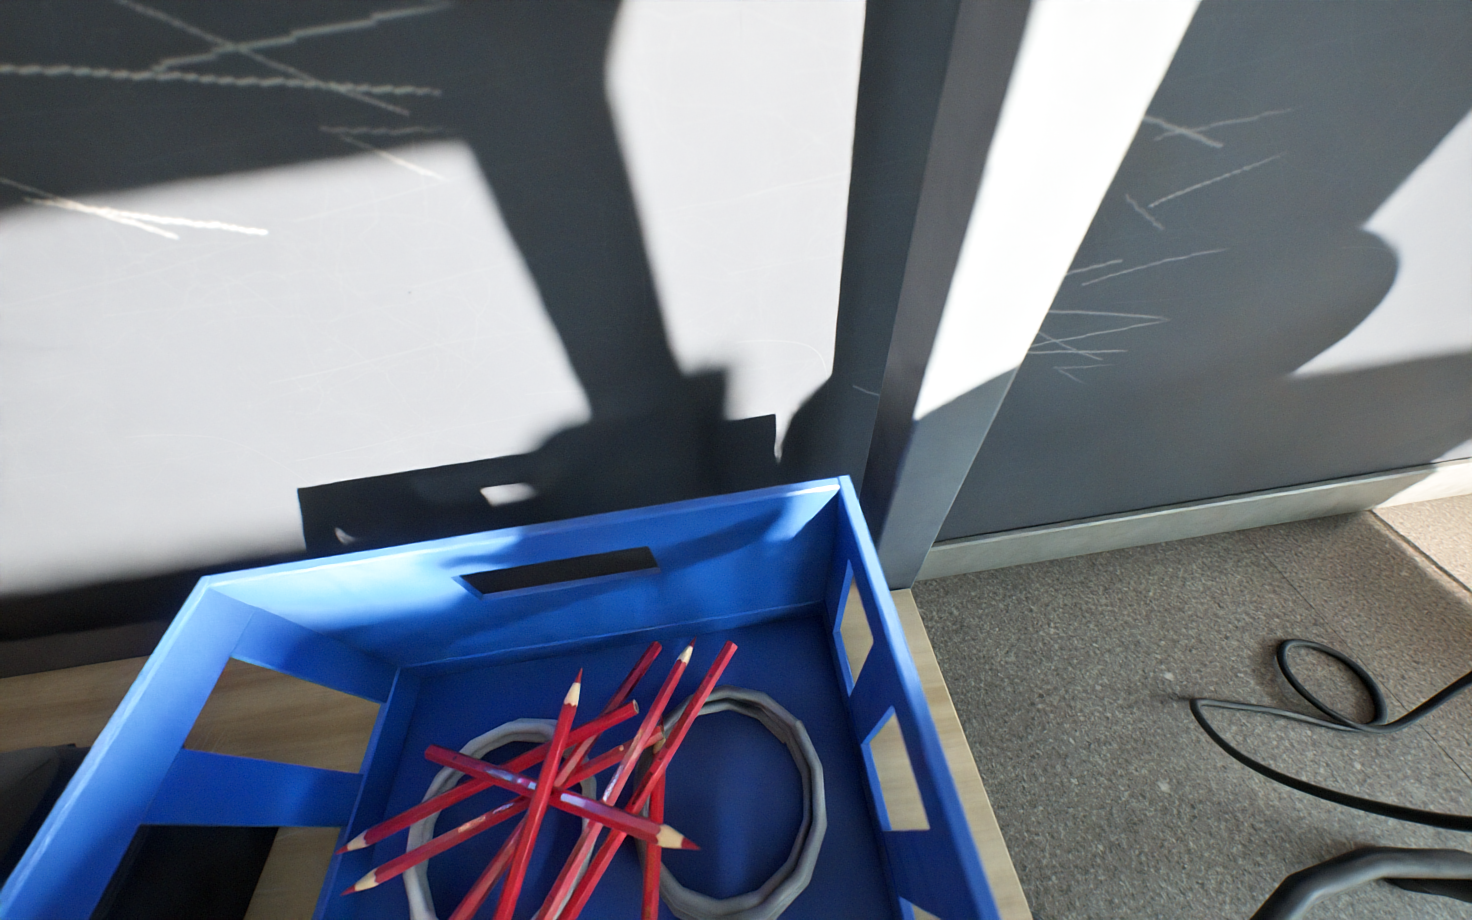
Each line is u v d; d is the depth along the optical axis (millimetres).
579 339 237
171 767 188
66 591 350
